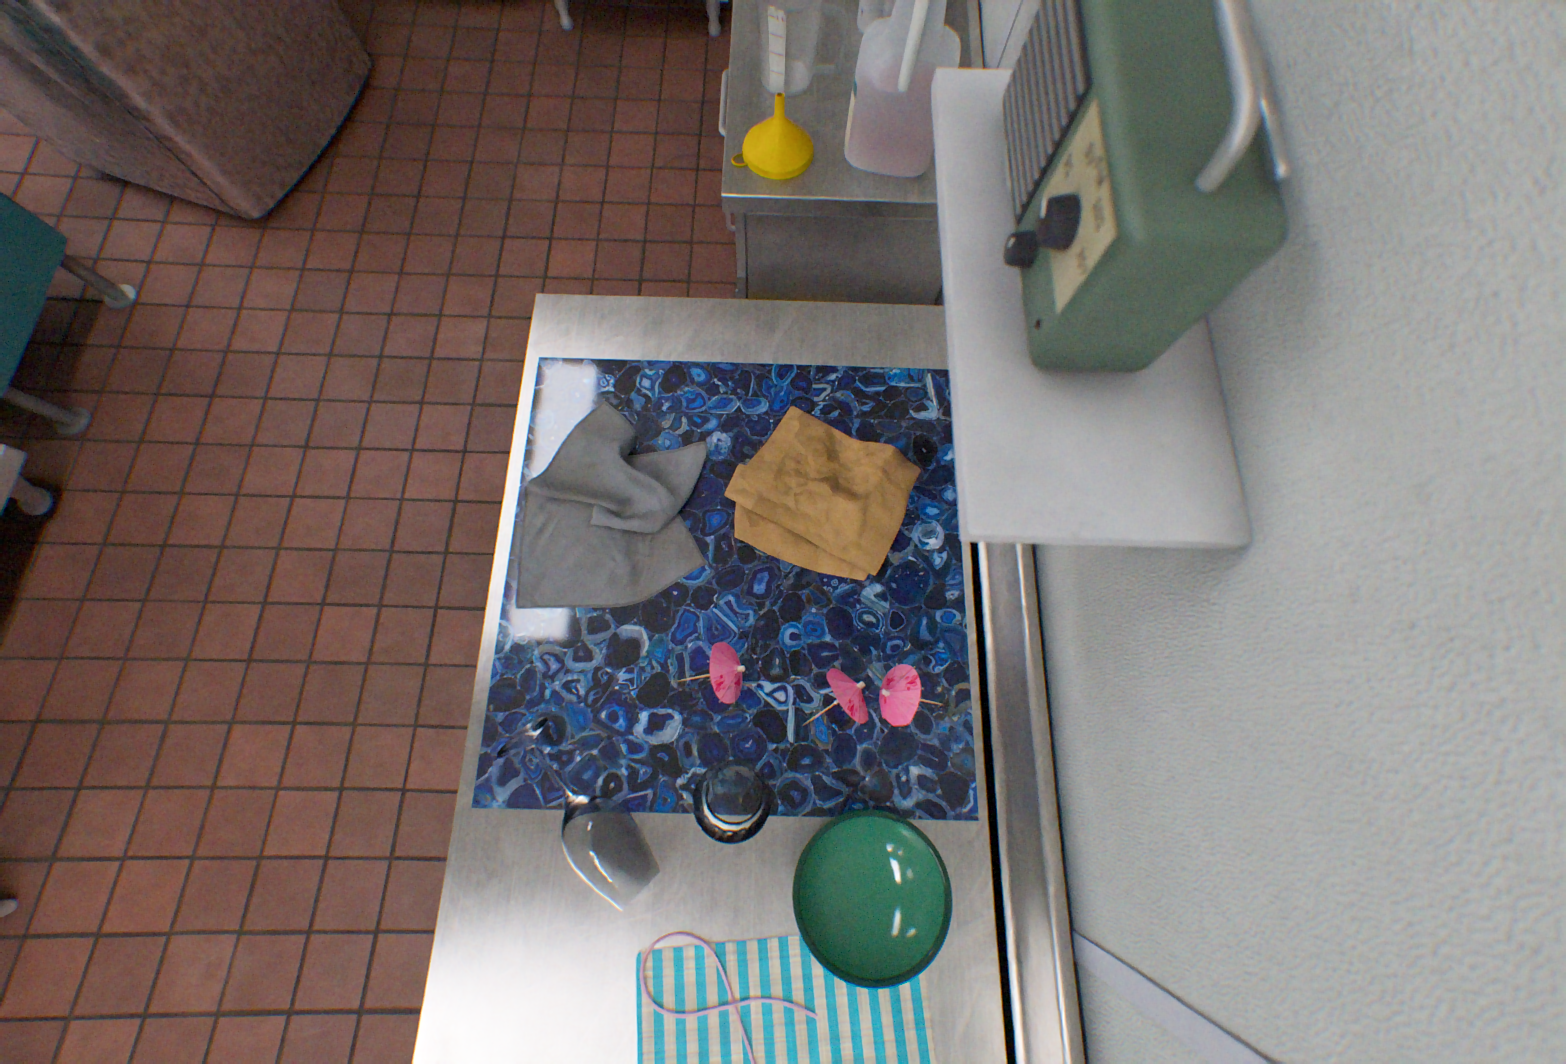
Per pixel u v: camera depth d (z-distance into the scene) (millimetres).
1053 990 670
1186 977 517
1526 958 299
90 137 1920
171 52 1701
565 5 2314
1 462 1636
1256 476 455
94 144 1950
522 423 952
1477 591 318
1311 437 411
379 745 1641
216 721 1655
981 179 546
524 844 786
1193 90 378
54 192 2121
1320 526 402
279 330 1991
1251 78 327
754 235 1171
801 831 796
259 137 1958
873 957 732
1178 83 380
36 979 1490
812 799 806
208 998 1481
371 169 2181
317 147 2129
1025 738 755
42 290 1765
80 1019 1469
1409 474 350
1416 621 345
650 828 794
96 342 1966
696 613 872
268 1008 1476
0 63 1727
